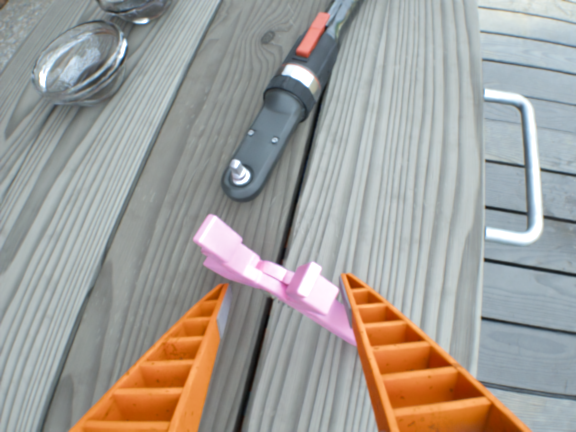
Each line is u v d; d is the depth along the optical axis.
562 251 0.685
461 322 0.190
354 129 0.251
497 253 0.705
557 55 0.893
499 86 0.874
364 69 0.273
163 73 0.304
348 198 0.230
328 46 0.247
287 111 0.232
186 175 0.256
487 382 0.616
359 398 0.182
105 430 0.092
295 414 0.183
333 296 0.130
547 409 0.574
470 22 0.281
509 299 0.665
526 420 0.573
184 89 0.292
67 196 0.264
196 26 0.325
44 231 0.254
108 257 0.237
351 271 0.210
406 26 0.287
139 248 0.237
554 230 0.705
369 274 0.208
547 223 0.713
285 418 0.183
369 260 0.211
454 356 0.183
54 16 0.380
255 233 0.229
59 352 0.215
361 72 0.272
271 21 0.312
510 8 0.989
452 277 0.200
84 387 0.203
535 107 0.833
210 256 0.142
